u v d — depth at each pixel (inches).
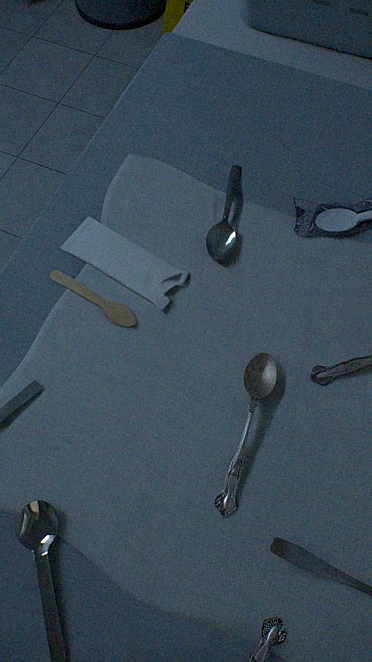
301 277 19.35
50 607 14.37
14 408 16.95
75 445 16.60
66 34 78.82
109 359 17.91
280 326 18.45
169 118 23.05
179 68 24.50
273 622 14.35
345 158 21.98
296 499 15.85
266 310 18.74
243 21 26.75
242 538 15.36
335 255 19.78
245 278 19.34
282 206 20.85
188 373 17.67
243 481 16.09
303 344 18.14
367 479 16.10
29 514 15.50
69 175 21.62
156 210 20.76
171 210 20.76
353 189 21.23
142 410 17.10
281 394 17.33
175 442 16.63
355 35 24.41
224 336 18.29
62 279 19.22
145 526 15.52
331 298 18.95
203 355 17.97
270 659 14.03
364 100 23.52
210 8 27.24
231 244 19.76
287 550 14.66
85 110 71.63
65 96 72.86
